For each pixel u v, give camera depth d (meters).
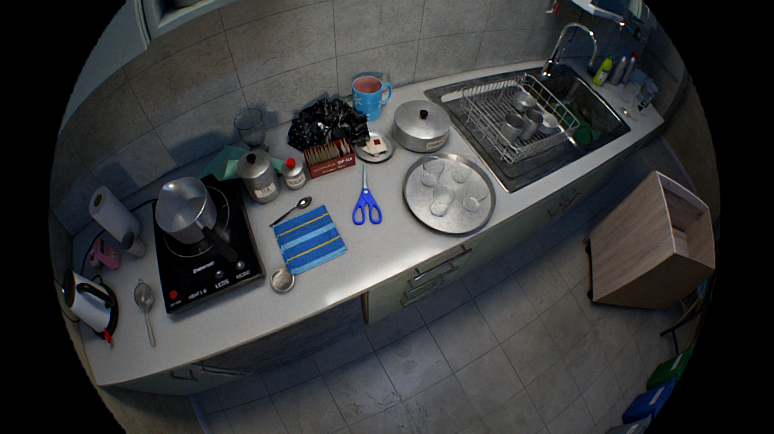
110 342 0.588
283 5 0.646
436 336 1.544
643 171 2.247
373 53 0.924
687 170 2.243
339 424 1.298
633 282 1.229
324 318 0.902
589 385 1.380
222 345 0.649
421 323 1.575
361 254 0.787
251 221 0.815
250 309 0.700
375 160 0.929
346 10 0.745
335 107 0.961
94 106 0.505
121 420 0.498
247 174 0.734
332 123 0.951
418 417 1.333
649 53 1.649
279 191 0.858
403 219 0.841
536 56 1.287
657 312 1.582
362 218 0.836
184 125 0.782
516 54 1.219
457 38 1.012
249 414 1.275
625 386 1.339
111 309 0.615
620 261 1.365
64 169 0.527
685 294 1.216
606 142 1.060
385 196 0.873
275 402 1.326
